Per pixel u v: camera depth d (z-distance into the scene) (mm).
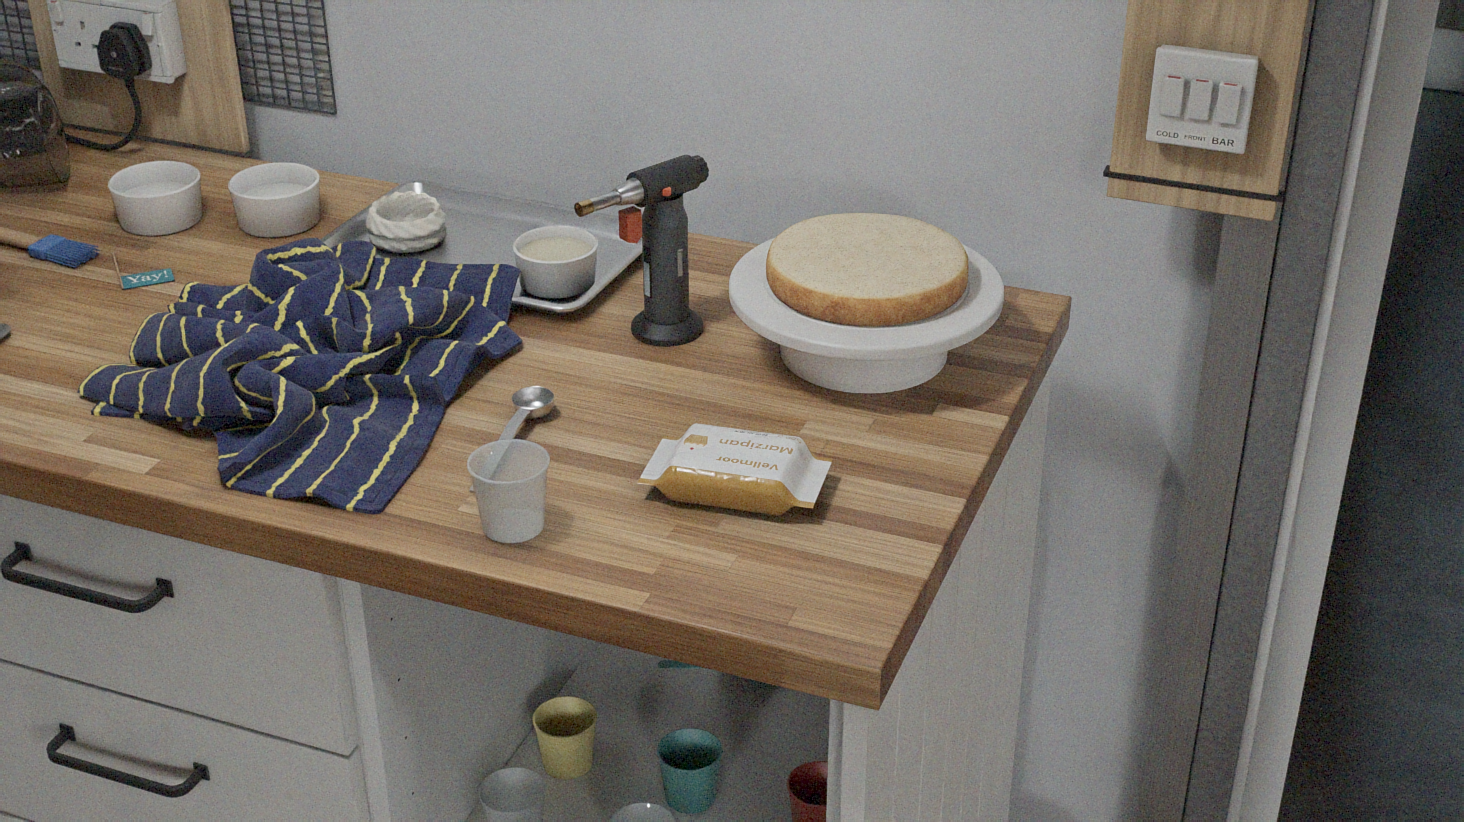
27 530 1564
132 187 1907
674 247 1634
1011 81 1756
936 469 1493
